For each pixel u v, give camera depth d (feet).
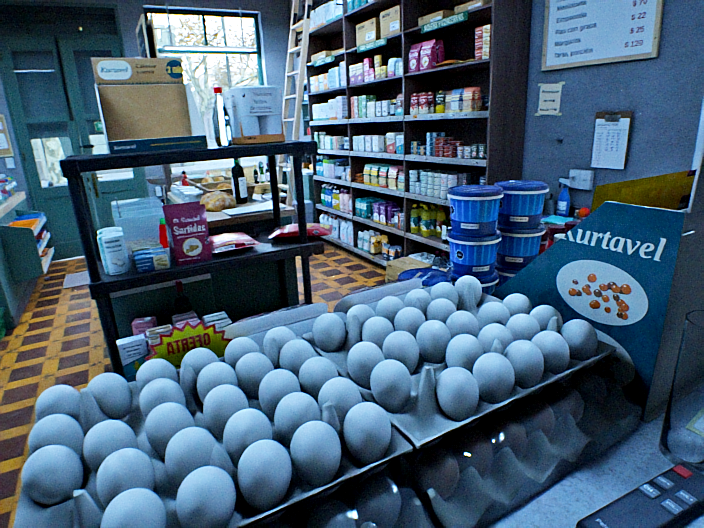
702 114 6.238
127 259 5.473
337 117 16.076
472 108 10.359
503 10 9.211
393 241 16.385
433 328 1.716
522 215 2.805
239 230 7.111
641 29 7.713
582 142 9.219
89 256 4.989
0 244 12.177
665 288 1.514
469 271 2.787
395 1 12.693
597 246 1.714
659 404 1.767
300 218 6.205
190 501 0.980
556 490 1.405
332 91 16.621
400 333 1.665
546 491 1.404
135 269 5.558
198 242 5.662
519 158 10.575
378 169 14.463
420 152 12.312
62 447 1.143
